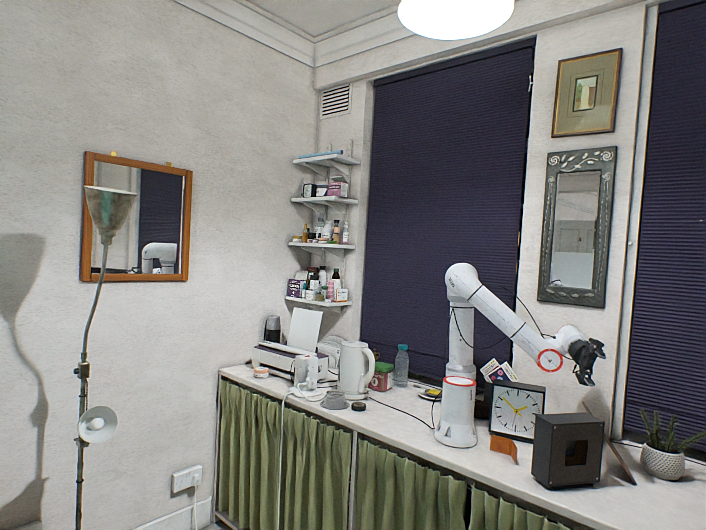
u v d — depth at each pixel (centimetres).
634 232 165.6
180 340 217.0
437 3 130.8
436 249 222.4
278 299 261.0
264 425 206.3
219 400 233.8
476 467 140.0
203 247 222.6
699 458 156.7
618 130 166.9
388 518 159.0
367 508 164.6
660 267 160.8
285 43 249.3
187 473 221.0
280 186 256.1
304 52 259.7
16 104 162.6
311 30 246.4
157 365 209.3
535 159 187.0
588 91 172.4
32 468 174.6
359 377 196.8
